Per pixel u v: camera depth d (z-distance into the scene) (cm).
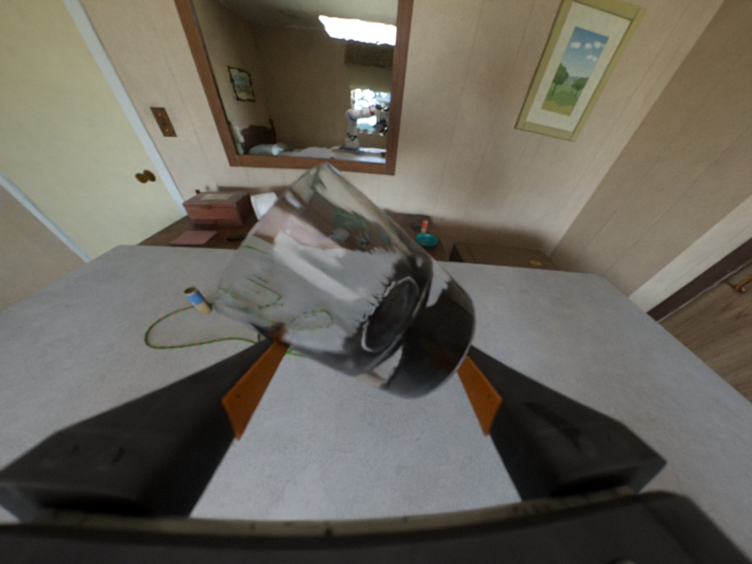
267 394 32.8
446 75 72.1
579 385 39.0
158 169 88.6
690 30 59.9
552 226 119.6
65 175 87.3
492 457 29.0
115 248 57.5
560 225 119.1
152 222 108.8
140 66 64.3
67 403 26.8
